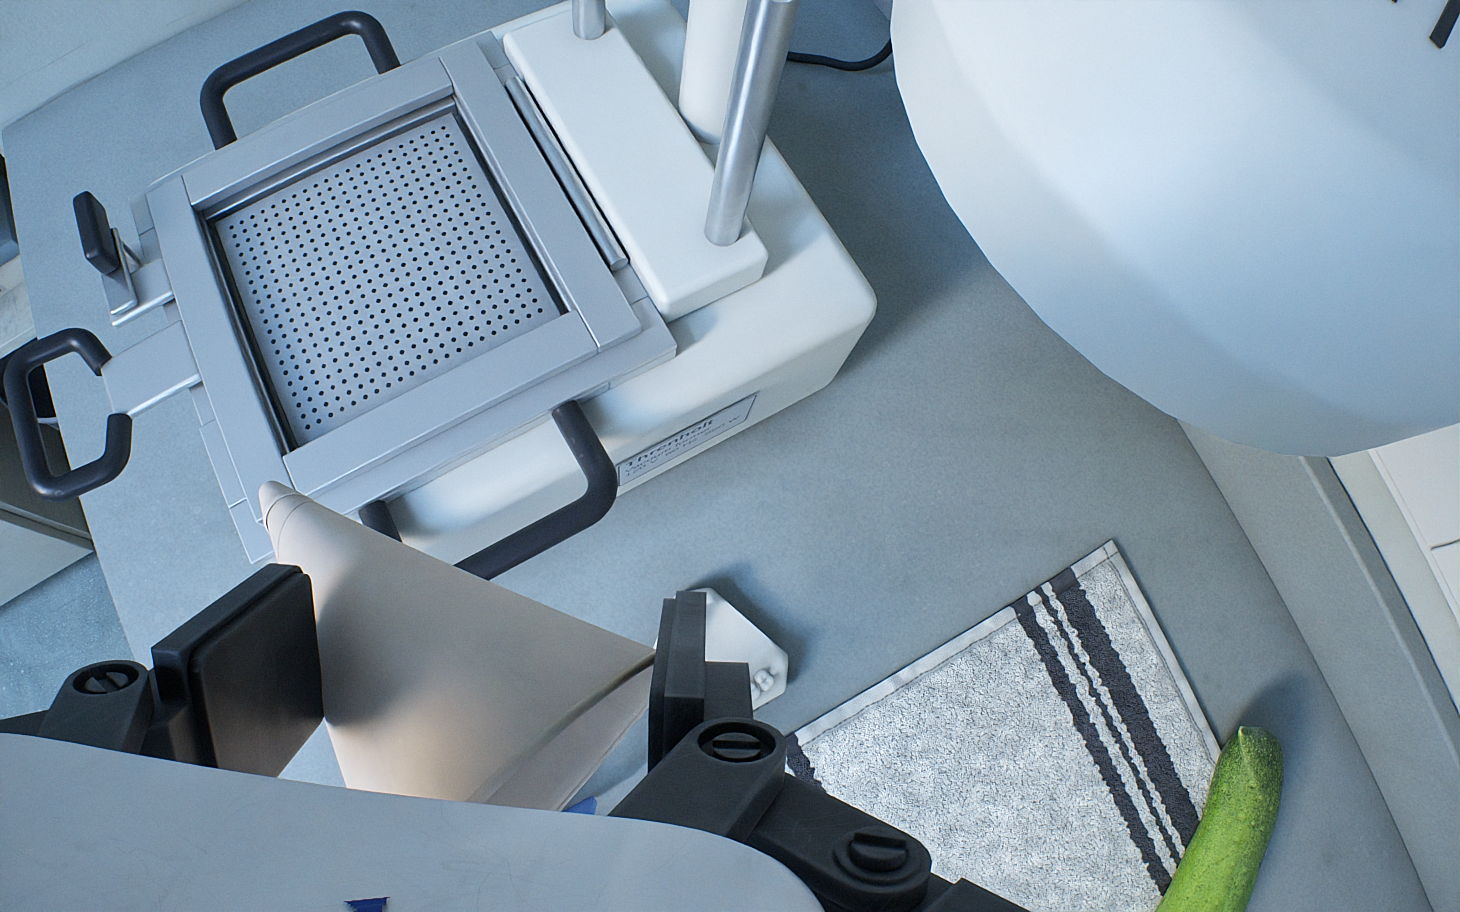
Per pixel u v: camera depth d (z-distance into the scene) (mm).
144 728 93
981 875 390
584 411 323
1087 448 468
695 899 61
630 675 136
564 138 329
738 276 328
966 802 400
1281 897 407
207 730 105
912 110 162
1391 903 413
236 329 303
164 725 97
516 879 61
